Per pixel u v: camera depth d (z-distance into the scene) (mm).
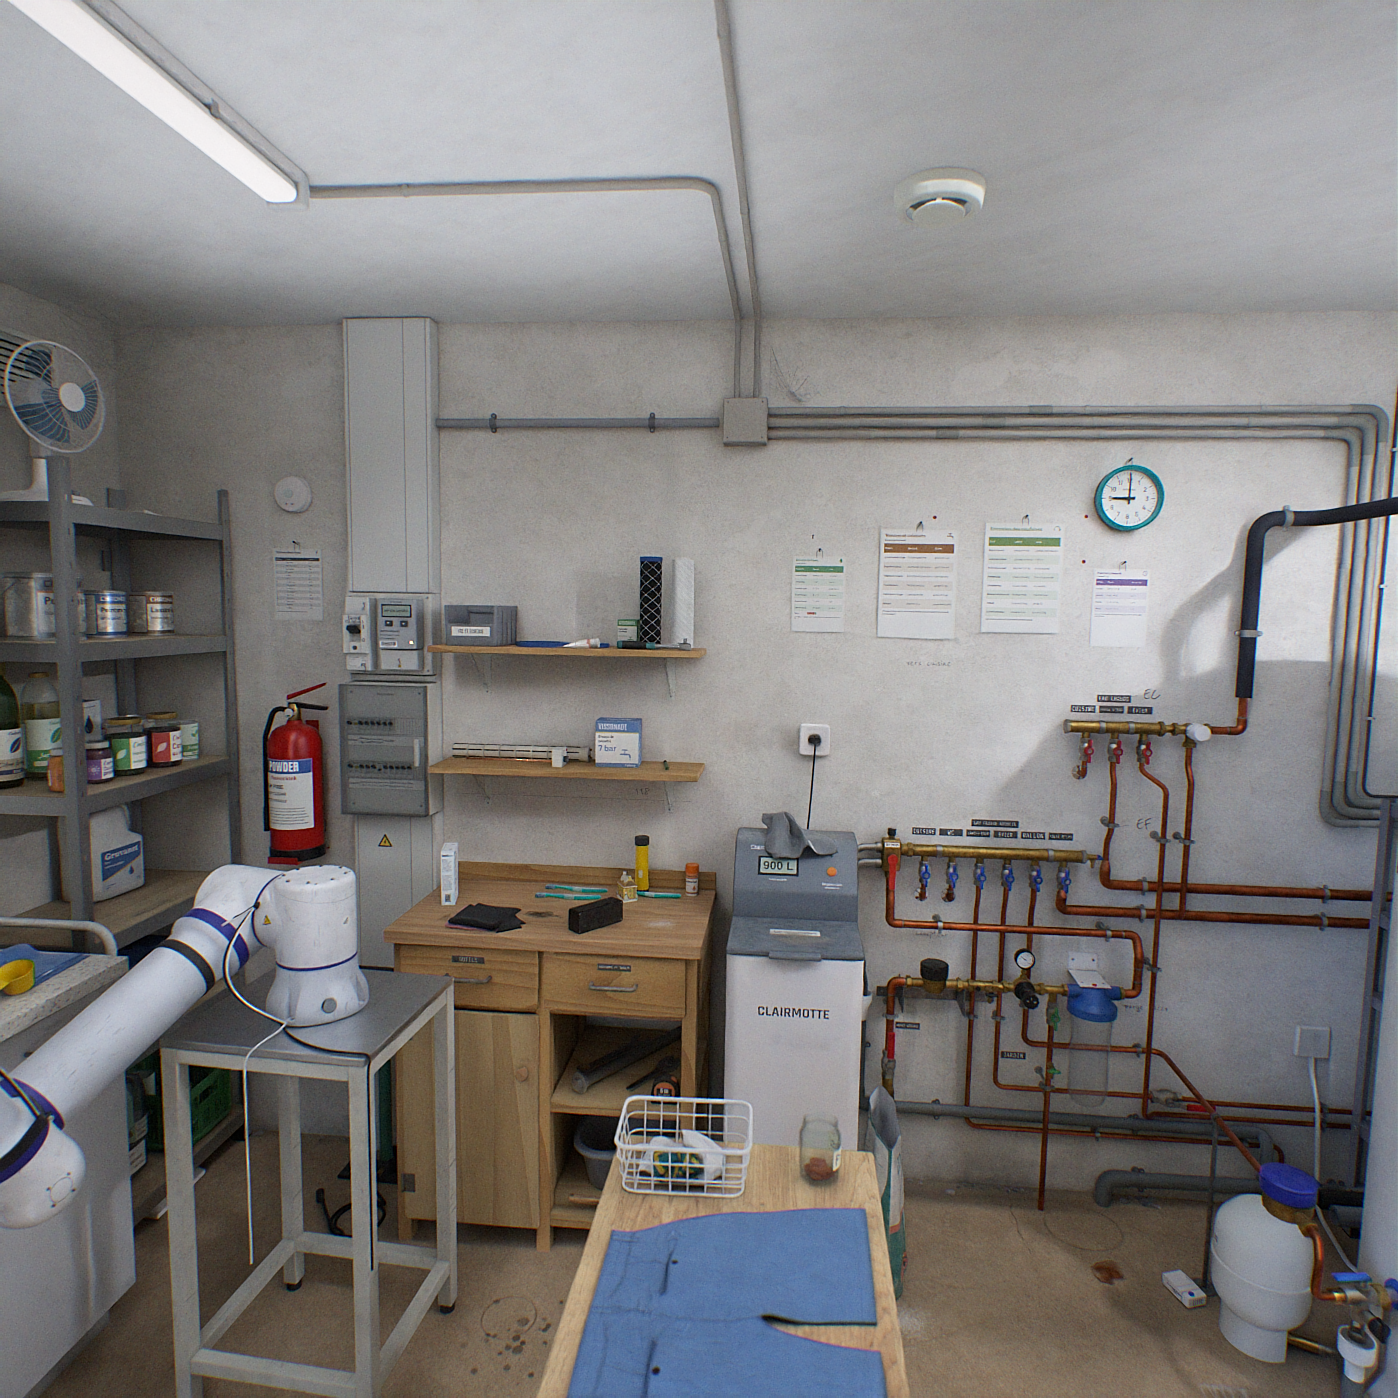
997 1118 2560
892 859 2472
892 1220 2133
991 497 2439
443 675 2634
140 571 2692
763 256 2014
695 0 1166
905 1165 2646
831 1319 1176
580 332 2500
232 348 2599
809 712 2543
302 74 1345
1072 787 2494
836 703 2533
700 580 2536
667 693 2571
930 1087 2616
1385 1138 1816
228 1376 1804
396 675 2581
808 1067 2104
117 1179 1994
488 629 2411
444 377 2548
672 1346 1121
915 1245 2371
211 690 2708
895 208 1691
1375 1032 2480
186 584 2682
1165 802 2408
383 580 2556
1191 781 2393
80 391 2163
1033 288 2186
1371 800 2399
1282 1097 2522
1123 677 2452
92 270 2170
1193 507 2392
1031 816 2512
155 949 1765
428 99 1407
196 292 2315
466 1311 2125
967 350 2408
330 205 1791
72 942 2157
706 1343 1130
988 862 2536
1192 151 1526
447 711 2644
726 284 2194
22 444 2332
